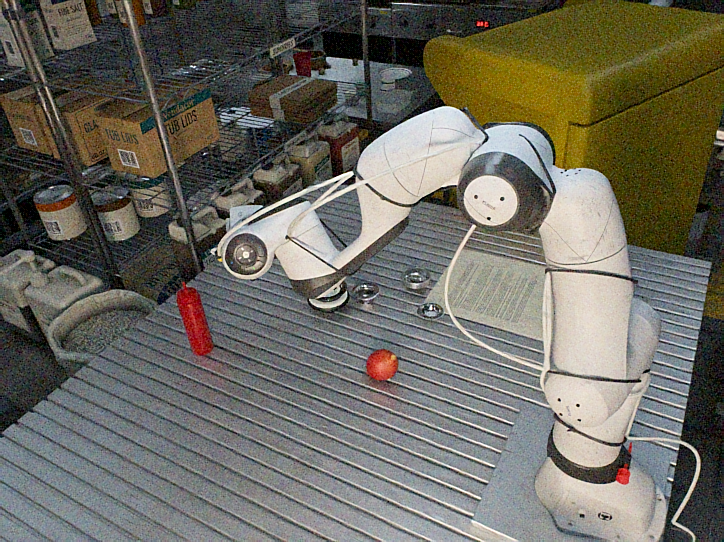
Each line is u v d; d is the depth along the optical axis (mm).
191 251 1953
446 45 2021
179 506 1170
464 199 788
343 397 1368
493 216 775
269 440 1284
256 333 1567
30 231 3781
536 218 791
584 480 1018
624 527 1042
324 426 1305
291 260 1030
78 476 1241
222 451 1269
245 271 984
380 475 1199
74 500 1202
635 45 1833
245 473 1221
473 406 1324
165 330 1595
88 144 2137
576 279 829
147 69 1614
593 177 796
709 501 2041
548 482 1087
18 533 1145
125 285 2796
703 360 2557
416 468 1206
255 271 985
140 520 1151
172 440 1305
